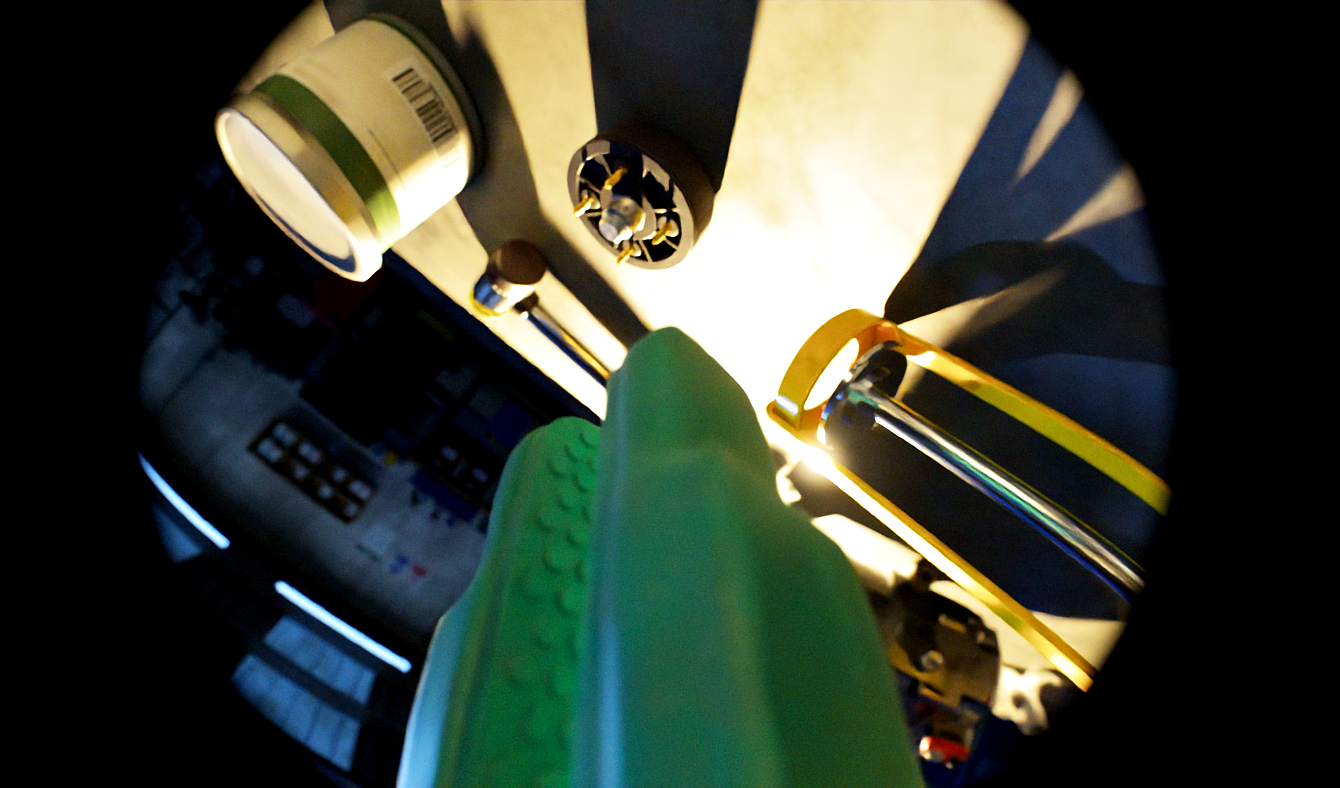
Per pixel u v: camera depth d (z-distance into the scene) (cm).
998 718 299.9
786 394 15.1
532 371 309.9
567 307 29.6
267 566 435.0
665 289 22.7
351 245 17.2
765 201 15.8
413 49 16.6
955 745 24.8
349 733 288.8
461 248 30.9
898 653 27.1
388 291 303.2
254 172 17.3
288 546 464.4
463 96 18.4
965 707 26.0
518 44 15.5
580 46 14.4
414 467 543.9
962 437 19.7
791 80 12.1
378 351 299.9
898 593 29.8
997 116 10.0
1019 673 38.7
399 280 307.9
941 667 26.4
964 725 25.3
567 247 24.3
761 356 23.0
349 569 488.7
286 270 454.0
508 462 6.3
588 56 14.6
